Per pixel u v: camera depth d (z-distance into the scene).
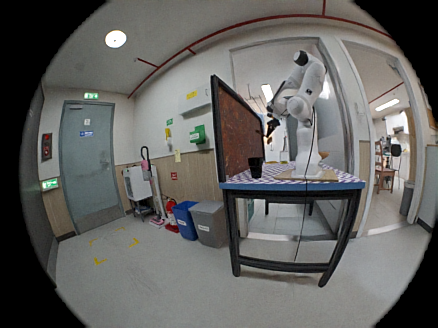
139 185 1.555
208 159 1.241
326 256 0.681
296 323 0.254
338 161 0.953
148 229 1.365
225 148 0.686
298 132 0.553
